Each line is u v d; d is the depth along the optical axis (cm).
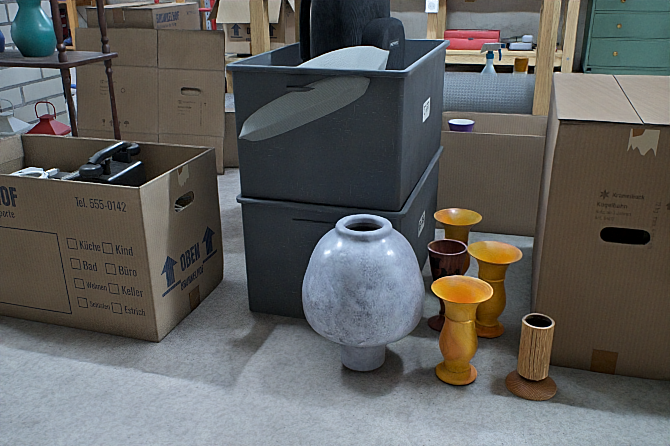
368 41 155.7
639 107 130.2
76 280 149.3
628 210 123.1
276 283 156.5
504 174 199.6
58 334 152.8
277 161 145.0
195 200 158.1
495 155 198.3
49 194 142.7
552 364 138.9
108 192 137.7
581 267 129.6
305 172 144.0
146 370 138.9
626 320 130.7
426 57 147.7
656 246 123.9
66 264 148.5
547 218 128.0
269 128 141.3
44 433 120.4
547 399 128.4
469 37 483.2
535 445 116.2
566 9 498.1
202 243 163.5
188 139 269.0
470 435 118.8
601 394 129.8
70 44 607.2
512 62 475.4
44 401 129.2
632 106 132.3
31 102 257.9
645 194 121.1
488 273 144.7
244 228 153.6
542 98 226.2
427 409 125.9
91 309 151.3
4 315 160.7
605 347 134.0
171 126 269.9
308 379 135.3
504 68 533.6
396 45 165.4
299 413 125.1
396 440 117.8
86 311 152.0
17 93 250.2
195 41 260.8
